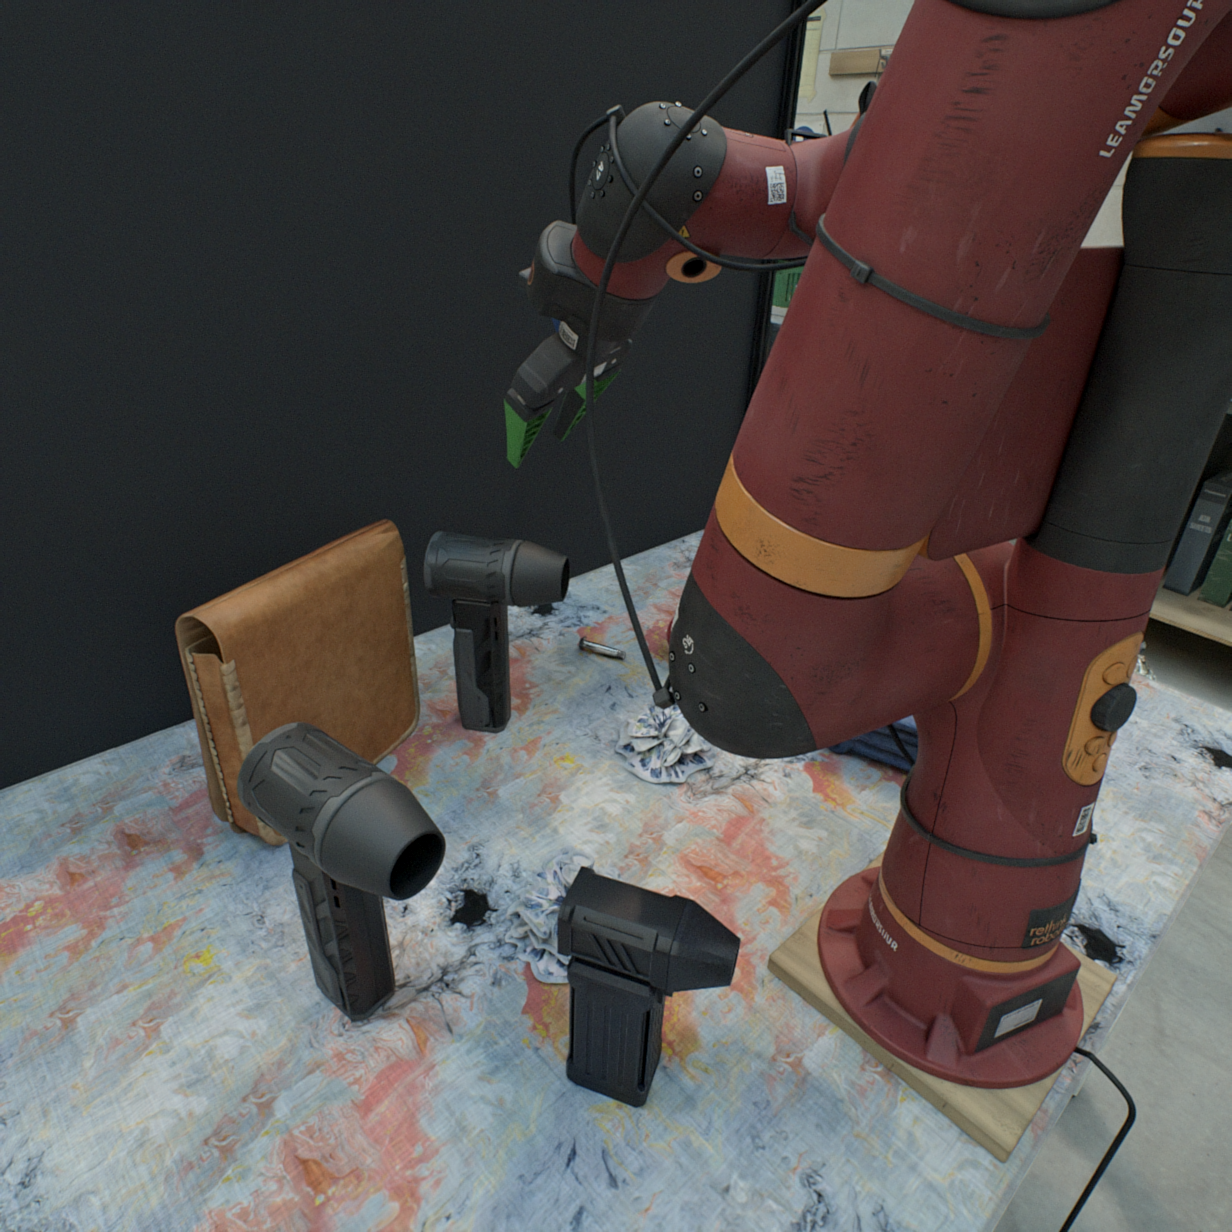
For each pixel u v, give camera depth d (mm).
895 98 289
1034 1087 598
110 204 733
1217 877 1830
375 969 633
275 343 877
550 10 945
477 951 705
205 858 787
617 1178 552
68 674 861
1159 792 920
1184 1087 1402
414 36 855
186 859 785
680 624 476
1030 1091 595
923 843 592
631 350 1235
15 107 667
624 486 1340
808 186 605
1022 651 509
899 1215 538
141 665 910
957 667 507
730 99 1181
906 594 484
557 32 961
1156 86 248
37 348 737
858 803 887
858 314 314
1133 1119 592
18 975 670
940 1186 554
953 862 573
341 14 801
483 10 893
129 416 808
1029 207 269
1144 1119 1352
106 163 720
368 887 509
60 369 755
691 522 1500
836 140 592
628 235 592
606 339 693
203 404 851
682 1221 531
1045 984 600
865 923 676
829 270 322
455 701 1026
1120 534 454
